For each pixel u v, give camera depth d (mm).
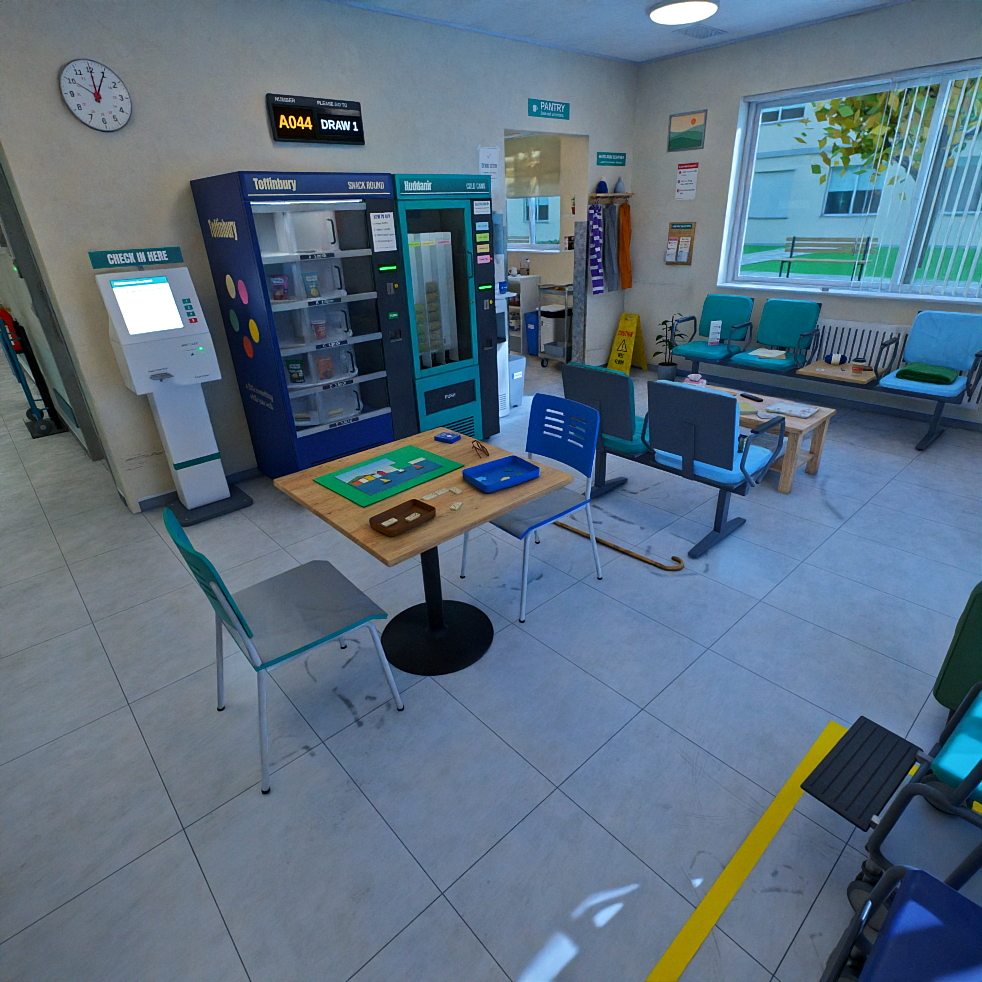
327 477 2149
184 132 3180
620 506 3456
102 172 2998
